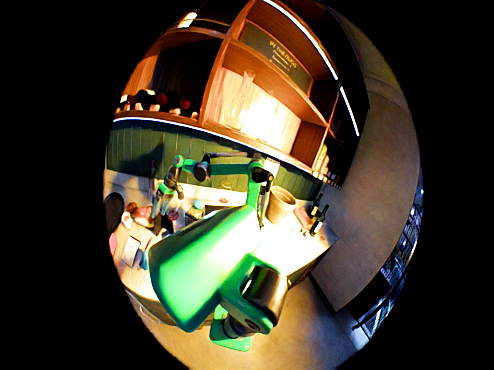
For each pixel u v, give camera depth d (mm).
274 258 606
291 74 602
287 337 765
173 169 292
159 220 374
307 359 499
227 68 443
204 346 442
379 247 770
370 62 490
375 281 856
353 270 1017
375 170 930
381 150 839
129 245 200
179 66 315
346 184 1300
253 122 674
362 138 1083
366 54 437
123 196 300
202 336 519
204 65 386
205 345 456
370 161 992
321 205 1635
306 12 270
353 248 1092
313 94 724
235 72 474
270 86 512
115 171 244
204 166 322
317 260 1339
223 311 115
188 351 294
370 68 583
